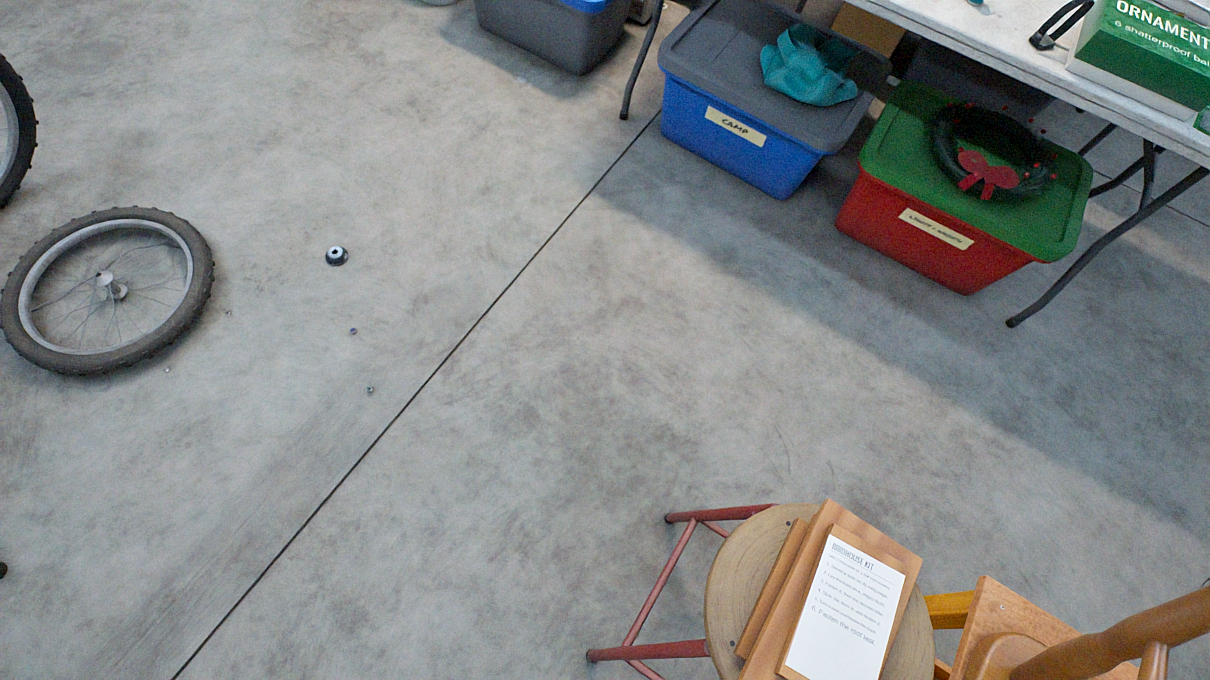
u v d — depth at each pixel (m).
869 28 2.147
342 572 1.324
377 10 2.189
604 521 1.424
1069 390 1.699
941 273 1.793
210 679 1.211
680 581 1.377
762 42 1.788
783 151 1.758
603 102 2.067
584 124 2.011
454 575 1.341
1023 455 1.594
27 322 1.461
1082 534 1.508
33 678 1.183
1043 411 1.661
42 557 1.284
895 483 1.528
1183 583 1.471
